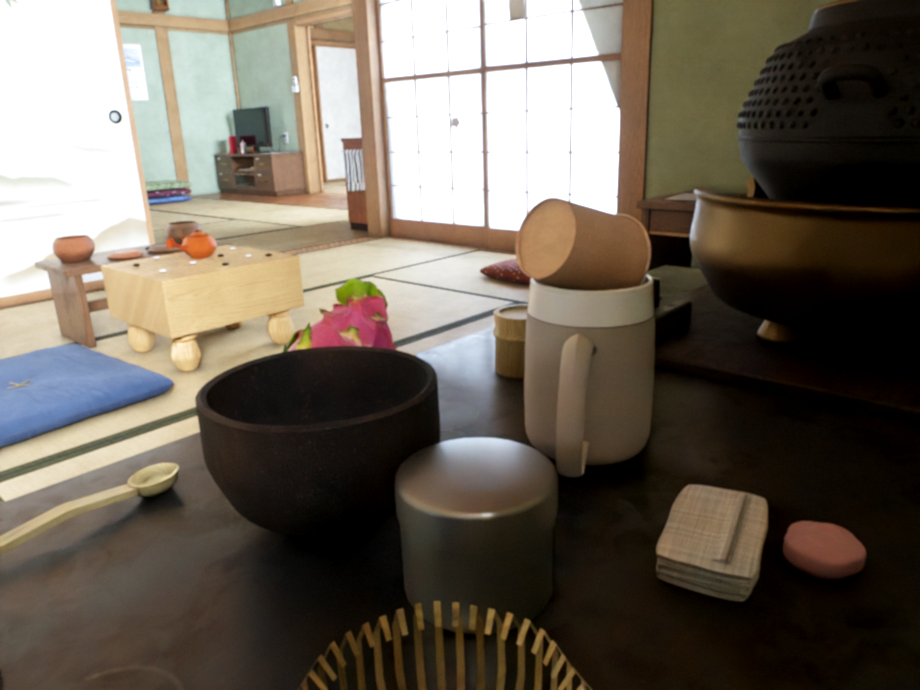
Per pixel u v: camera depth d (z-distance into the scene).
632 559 0.340
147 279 1.994
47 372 1.923
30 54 2.896
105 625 0.304
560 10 3.341
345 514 0.325
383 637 0.293
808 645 0.279
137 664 0.280
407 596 0.312
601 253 0.393
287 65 7.749
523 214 3.809
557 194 3.611
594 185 3.467
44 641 0.294
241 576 0.336
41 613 0.312
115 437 1.646
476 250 3.993
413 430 0.331
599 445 0.419
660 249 2.871
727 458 0.438
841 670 0.266
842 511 0.374
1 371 1.928
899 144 0.492
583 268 0.392
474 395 0.555
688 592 0.314
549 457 0.446
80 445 1.608
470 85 3.867
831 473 0.415
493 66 3.672
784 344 0.604
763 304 0.569
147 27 7.592
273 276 2.207
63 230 3.129
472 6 3.720
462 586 0.284
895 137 0.491
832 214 0.497
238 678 0.272
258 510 0.324
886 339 0.536
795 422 0.486
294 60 7.626
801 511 0.376
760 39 2.733
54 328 2.630
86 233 3.207
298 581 0.331
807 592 0.311
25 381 1.899
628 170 3.253
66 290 2.368
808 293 0.526
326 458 0.309
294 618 0.306
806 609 0.300
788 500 0.387
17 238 2.994
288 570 0.340
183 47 7.941
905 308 0.497
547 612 0.305
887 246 0.484
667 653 0.278
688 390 0.551
